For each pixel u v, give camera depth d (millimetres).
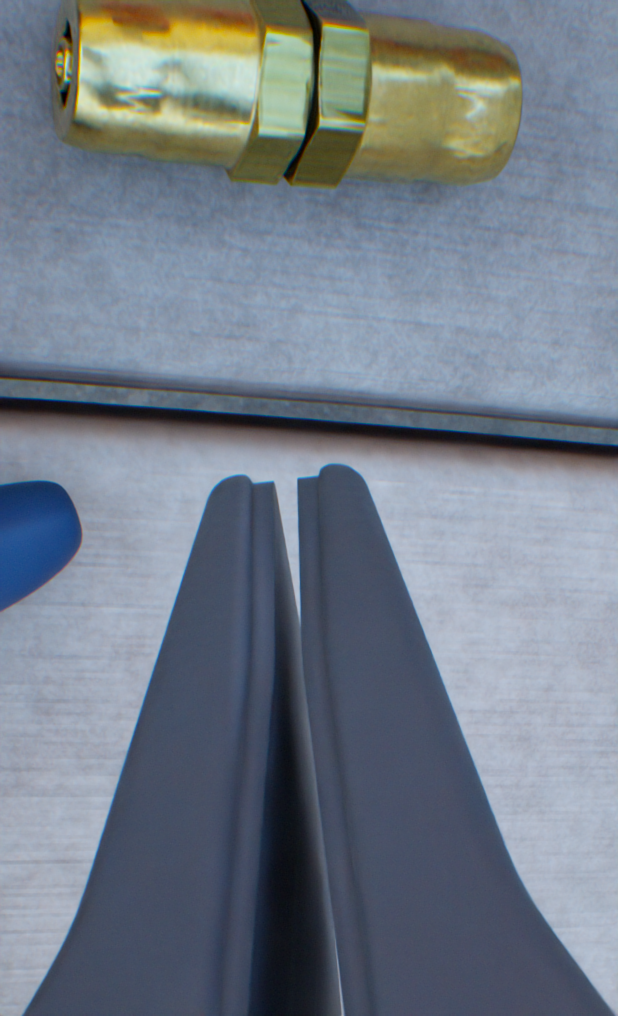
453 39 132
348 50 127
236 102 126
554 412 158
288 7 127
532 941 61
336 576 76
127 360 141
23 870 150
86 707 148
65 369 141
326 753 69
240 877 65
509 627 160
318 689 72
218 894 64
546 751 166
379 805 66
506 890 63
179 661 73
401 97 130
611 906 174
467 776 67
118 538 145
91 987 62
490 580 158
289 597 85
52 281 137
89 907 64
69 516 134
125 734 150
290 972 72
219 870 65
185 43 123
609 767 169
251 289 142
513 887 63
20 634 144
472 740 163
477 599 158
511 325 152
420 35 130
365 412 982
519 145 147
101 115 124
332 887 64
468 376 152
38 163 133
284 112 127
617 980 177
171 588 148
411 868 64
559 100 147
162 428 146
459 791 66
